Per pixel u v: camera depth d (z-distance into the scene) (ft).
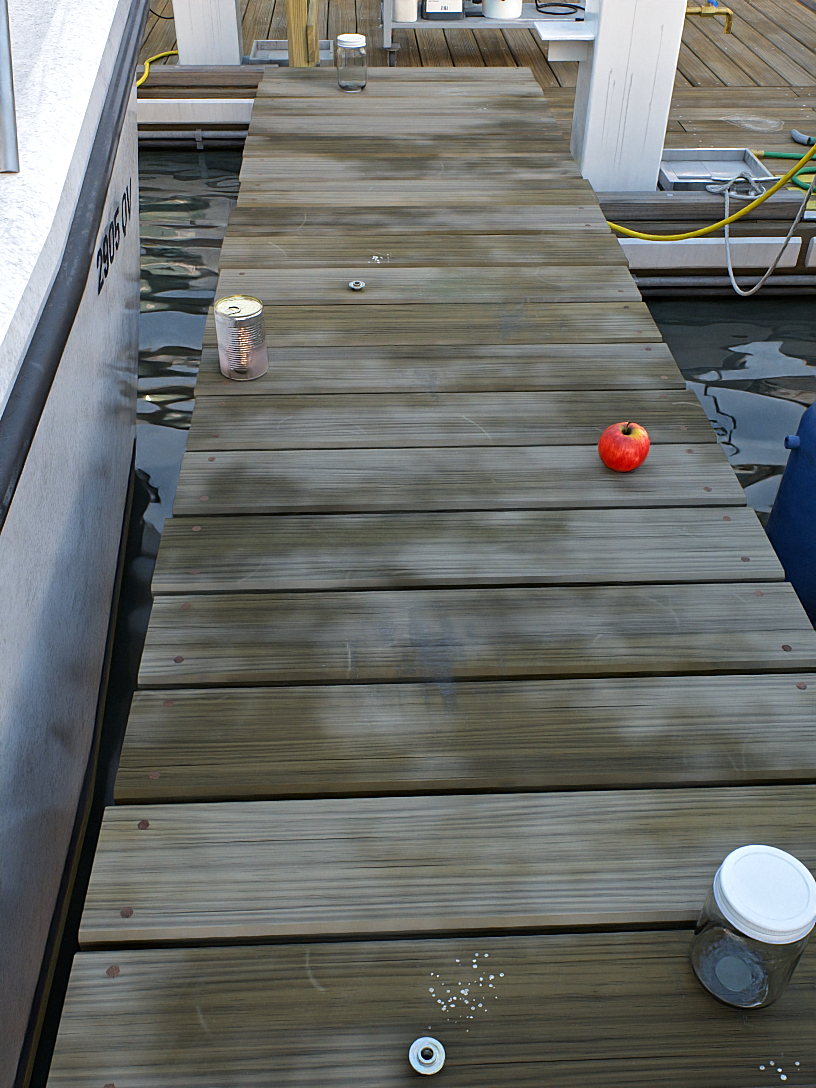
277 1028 2.721
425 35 16.808
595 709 3.596
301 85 9.297
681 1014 2.762
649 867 3.108
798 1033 2.726
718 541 4.318
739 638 3.874
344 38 8.923
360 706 3.595
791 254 10.945
